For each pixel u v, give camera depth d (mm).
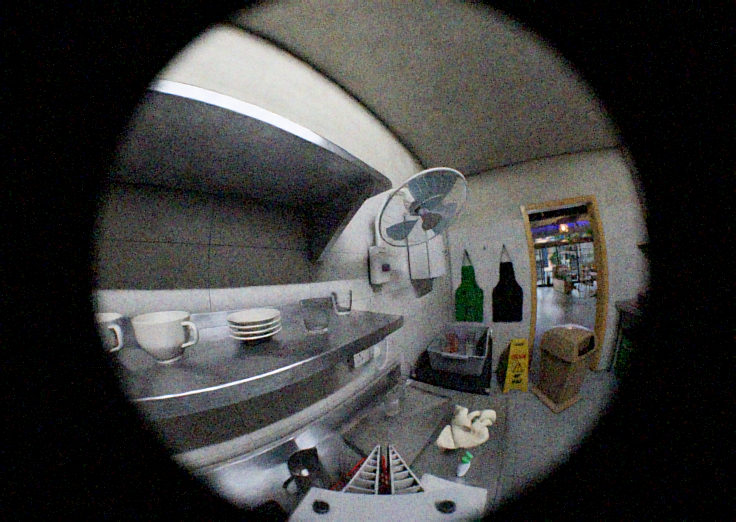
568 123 551
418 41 400
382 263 720
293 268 462
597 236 776
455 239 1984
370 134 893
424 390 628
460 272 1933
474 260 1815
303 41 364
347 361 571
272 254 415
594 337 536
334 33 351
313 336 264
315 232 500
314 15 232
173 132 92
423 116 989
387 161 1013
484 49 346
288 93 441
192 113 87
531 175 1272
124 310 98
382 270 715
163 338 88
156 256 176
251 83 311
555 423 437
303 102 503
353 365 546
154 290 166
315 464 253
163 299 181
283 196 381
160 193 176
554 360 769
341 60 525
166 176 156
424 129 1134
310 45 397
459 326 1161
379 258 707
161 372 69
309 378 436
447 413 460
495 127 955
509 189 1484
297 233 484
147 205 152
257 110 142
